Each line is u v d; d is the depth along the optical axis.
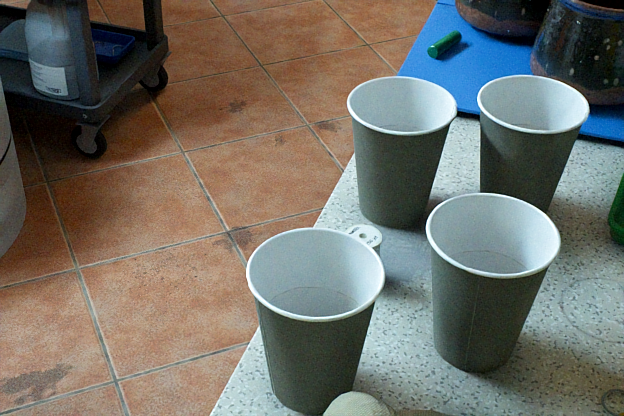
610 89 0.912
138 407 1.801
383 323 0.722
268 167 2.428
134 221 2.253
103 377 1.861
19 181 2.221
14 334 1.957
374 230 0.740
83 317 1.995
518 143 0.751
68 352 1.915
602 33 0.888
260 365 0.689
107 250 2.169
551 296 0.745
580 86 0.919
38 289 2.065
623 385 0.672
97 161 2.453
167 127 2.581
